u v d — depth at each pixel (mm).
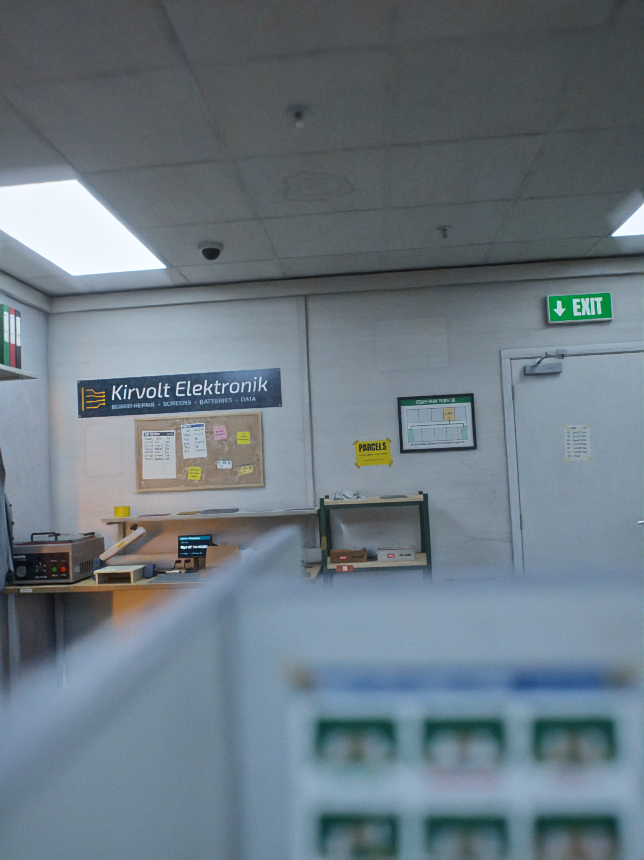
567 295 3904
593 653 583
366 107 2178
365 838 585
